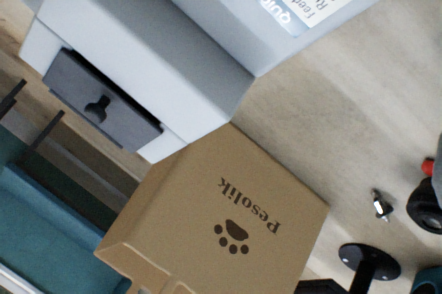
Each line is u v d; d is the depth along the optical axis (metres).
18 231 2.881
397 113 0.528
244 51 0.361
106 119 0.433
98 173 3.180
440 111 0.499
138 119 0.407
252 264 0.637
